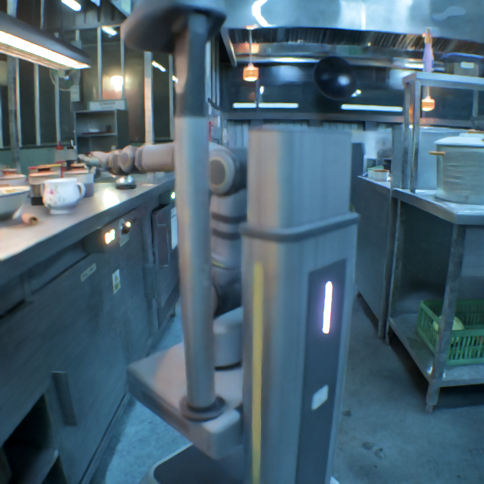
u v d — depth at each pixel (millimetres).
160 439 1411
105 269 1234
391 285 2046
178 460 1003
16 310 713
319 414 726
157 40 566
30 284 786
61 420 894
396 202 1994
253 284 617
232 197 749
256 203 602
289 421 653
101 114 4755
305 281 610
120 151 973
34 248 686
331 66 4204
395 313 2060
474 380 1457
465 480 1135
